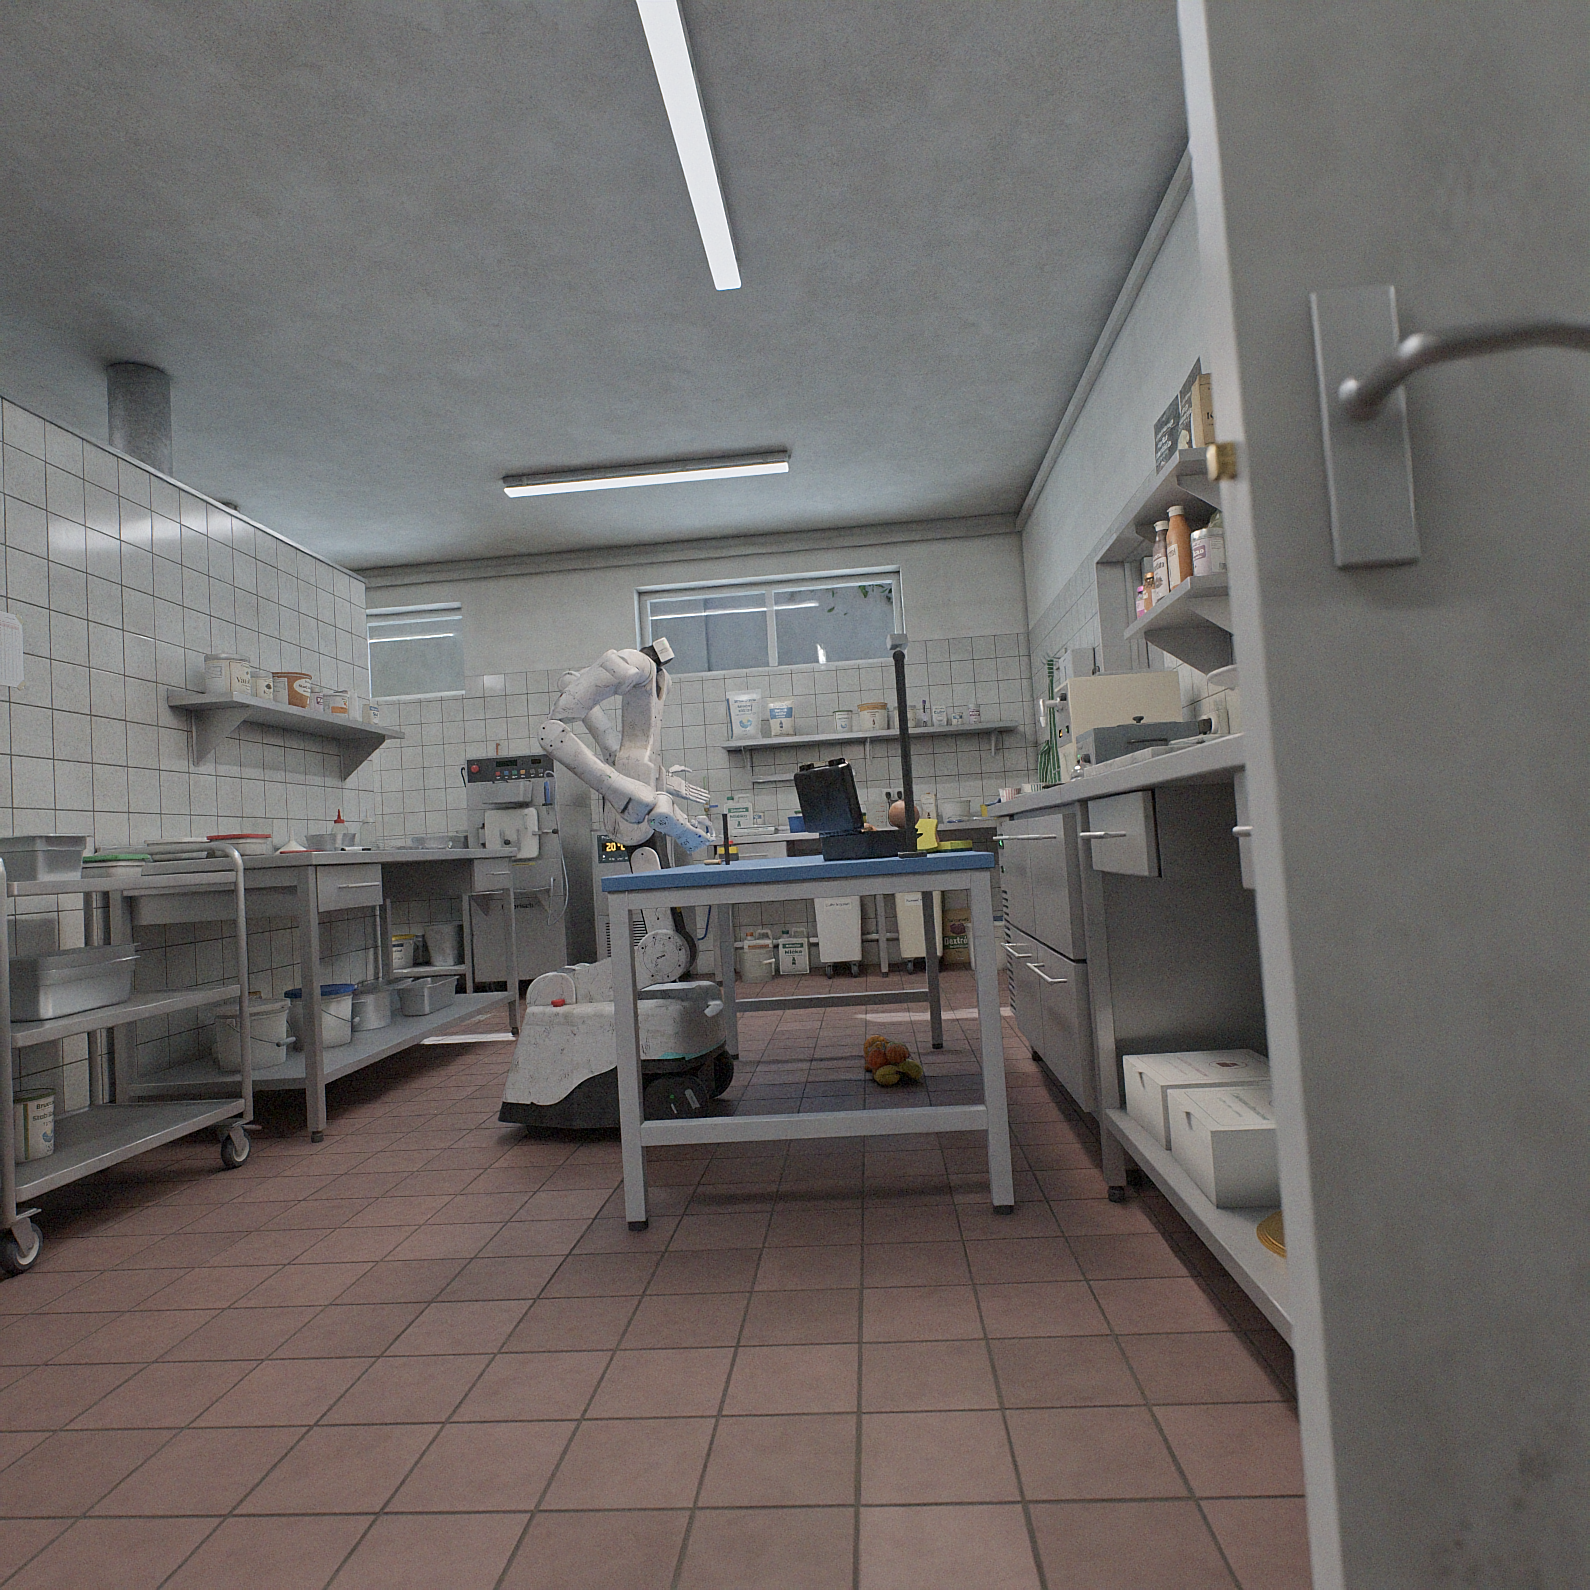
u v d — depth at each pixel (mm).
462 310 3808
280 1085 3065
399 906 6847
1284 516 541
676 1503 1246
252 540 4059
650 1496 1263
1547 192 539
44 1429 1509
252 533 4062
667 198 3235
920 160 3130
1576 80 540
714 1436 1387
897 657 2204
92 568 3188
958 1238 2014
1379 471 534
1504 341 476
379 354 4091
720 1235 2110
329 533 6190
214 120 2773
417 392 4439
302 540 6285
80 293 3534
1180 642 3083
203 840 3292
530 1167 2668
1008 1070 3412
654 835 3054
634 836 3013
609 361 4275
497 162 3016
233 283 3537
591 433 4987
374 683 9945
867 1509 1212
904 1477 1268
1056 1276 1813
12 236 3202
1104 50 2731
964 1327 1647
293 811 4221
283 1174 2745
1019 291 3929
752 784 6707
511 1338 1710
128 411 4007
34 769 2912
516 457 5221
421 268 3524
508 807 6002
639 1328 1717
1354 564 533
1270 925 554
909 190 3273
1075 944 2247
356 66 2620
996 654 6626
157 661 3458
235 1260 2141
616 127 2904
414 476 5383
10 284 3453
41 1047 2870
